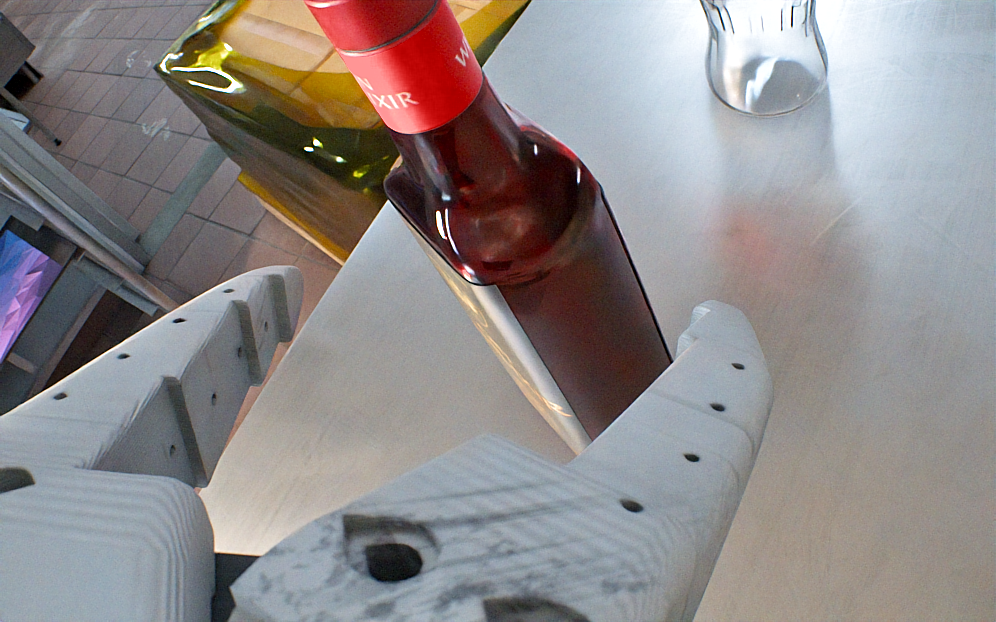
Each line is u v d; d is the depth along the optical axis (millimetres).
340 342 303
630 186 292
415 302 300
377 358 293
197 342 83
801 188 264
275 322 106
